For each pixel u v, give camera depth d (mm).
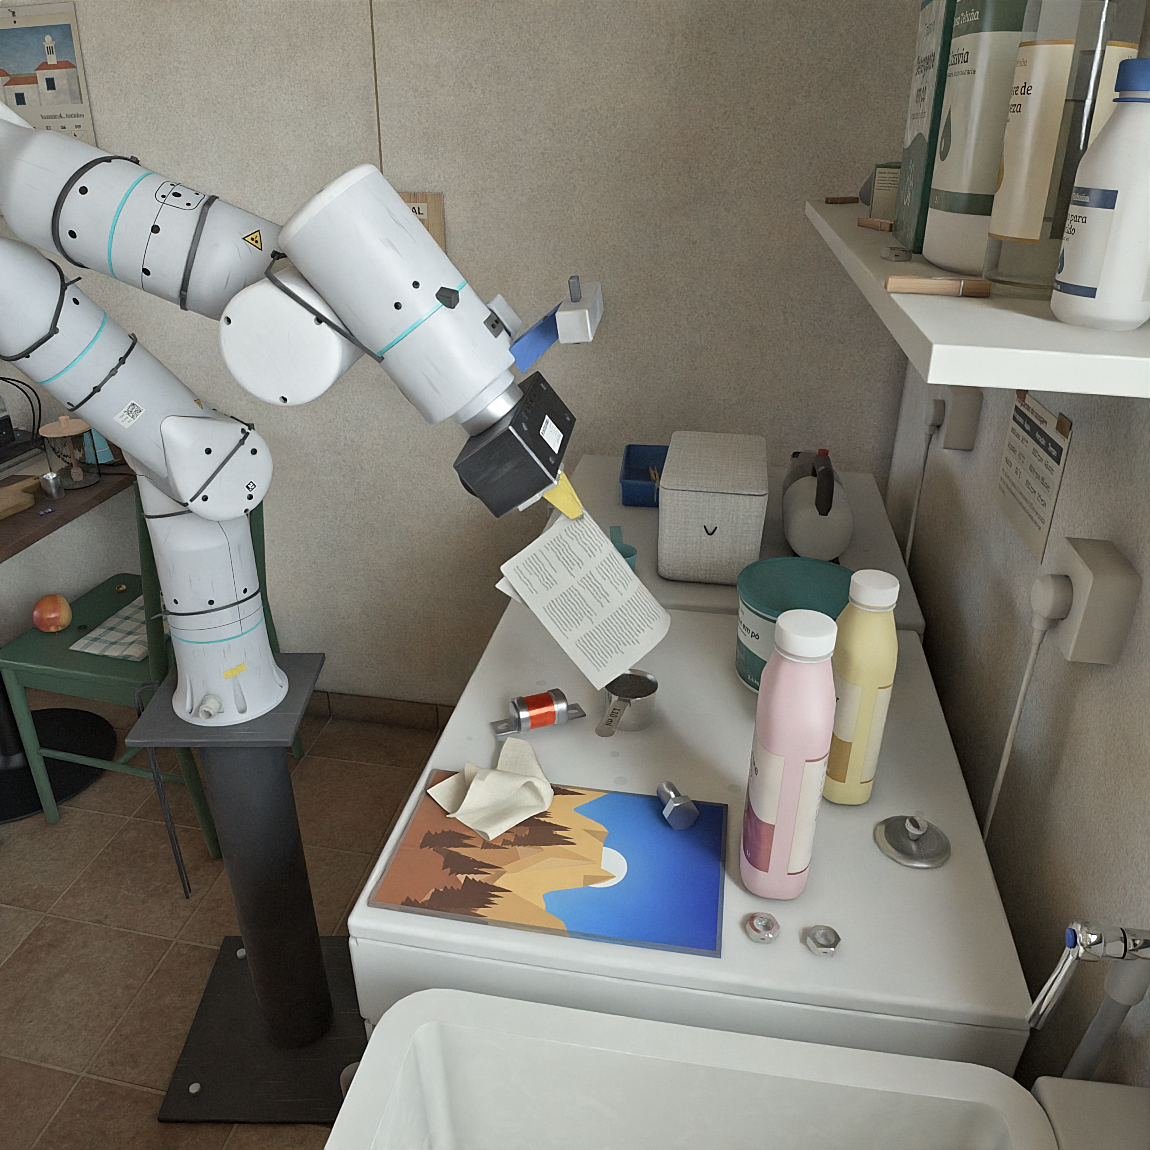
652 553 1398
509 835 832
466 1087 673
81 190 756
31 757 1961
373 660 2347
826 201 1465
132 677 1788
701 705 1031
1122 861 707
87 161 763
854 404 1849
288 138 1815
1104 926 586
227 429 1021
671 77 1648
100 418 945
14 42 1814
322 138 1804
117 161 778
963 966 702
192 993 1645
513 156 1757
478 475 722
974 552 1217
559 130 1722
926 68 855
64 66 1819
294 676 1322
